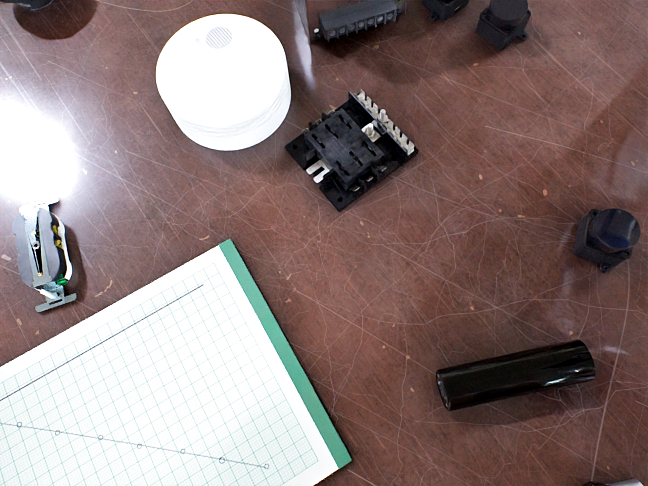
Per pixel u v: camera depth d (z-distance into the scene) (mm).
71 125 552
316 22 548
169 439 444
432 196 509
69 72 573
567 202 501
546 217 497
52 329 484
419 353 462
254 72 508
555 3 573
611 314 466
